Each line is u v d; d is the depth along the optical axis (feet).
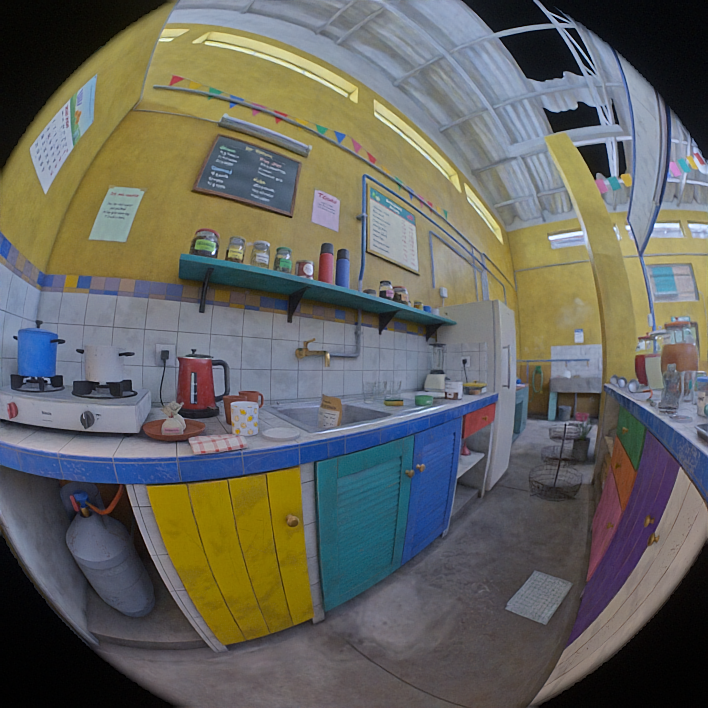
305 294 3.928
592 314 11.140
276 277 3.085
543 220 13.231
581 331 11.809
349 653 1.323
